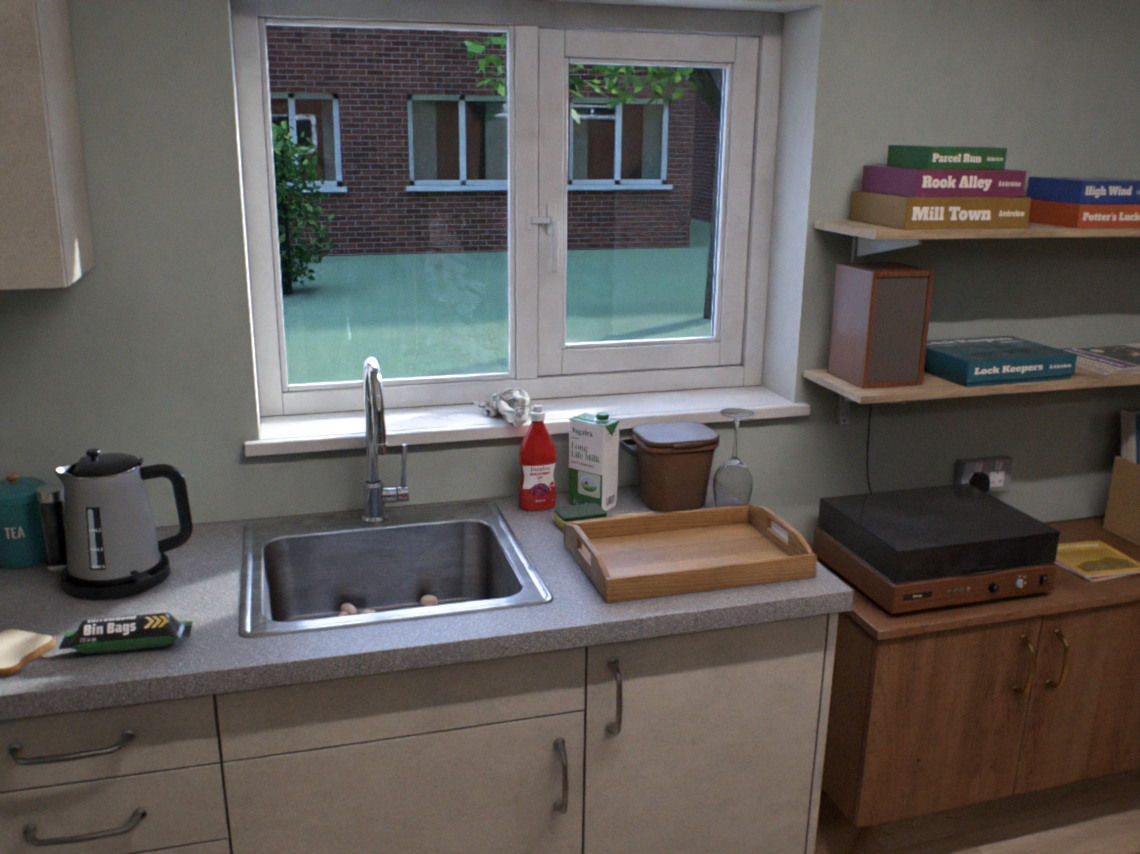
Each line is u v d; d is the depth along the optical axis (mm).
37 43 1493
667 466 2105
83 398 1930
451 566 2101
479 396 2330
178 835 1601
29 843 1535
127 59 1794
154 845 1594
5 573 1811
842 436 2434
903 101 2239
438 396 2303
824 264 2294
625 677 1754
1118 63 2367
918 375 2200
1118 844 2481
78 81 1781
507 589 1909
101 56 1781
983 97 2292
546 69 2183
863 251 2270
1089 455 2669
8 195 1535
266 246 2110
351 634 1616
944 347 2311
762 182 2380
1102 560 2411
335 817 1671
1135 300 2572
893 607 2125
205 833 1613
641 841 1864
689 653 1778
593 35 2190
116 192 1849
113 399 1946
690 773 1852
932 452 2521
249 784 1611
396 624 1650
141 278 1901
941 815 2593
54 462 1947
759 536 2002
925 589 2136
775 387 2456
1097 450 2672
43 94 1516
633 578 1733
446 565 2097
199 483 2037
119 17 1772
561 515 2037
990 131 2320
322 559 2021
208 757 1579
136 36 1788
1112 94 2386
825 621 1842
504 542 1976
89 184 1832
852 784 2245
